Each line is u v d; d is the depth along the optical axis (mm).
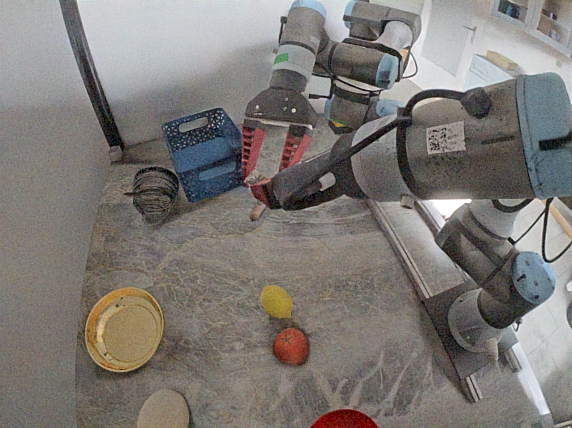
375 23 516
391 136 159
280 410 406
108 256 606
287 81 387
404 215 695
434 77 3034
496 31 1918
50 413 292
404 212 702
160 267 592
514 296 326
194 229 665
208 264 601
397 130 156
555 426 263
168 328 500
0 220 315
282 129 956
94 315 478
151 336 484
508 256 349
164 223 677
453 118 121
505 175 104
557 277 1436
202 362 459
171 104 854
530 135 86
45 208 457
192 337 491
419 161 142
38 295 381
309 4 371
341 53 432
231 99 903
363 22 529
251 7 690
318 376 446
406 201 168
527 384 379
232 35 741
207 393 421
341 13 756
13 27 308
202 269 592
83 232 606
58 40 501
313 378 443
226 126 853
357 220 684
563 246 1612
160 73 765
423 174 144
